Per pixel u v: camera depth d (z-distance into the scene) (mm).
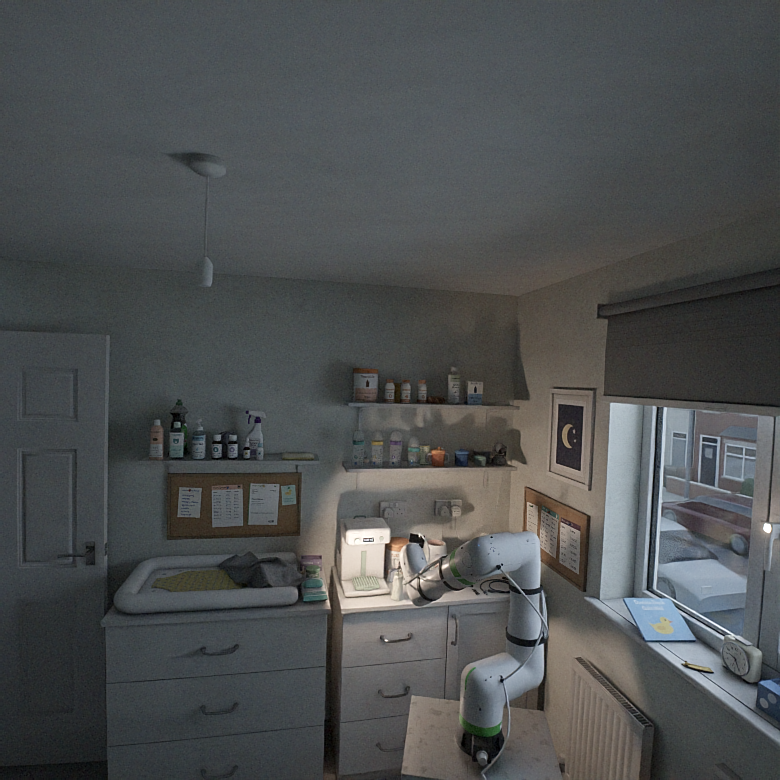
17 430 1950
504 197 1199
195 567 2144
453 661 2061
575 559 1959
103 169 1093
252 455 2187
